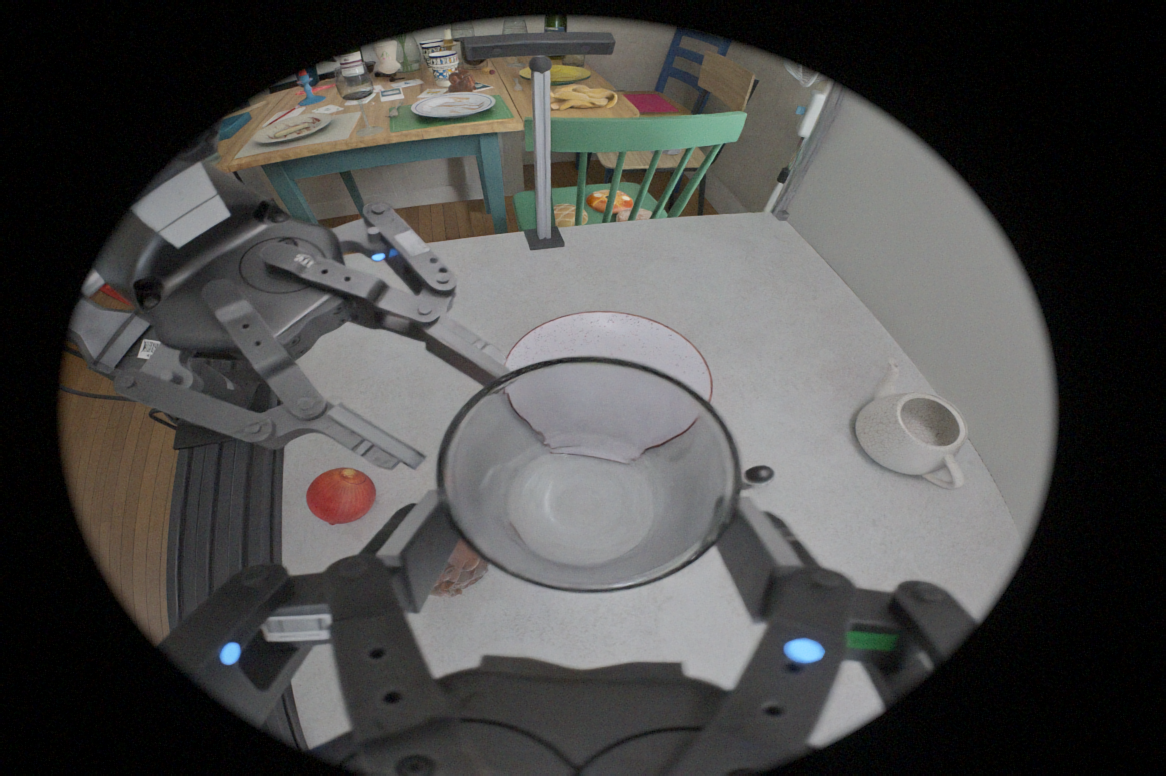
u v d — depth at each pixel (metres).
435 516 0.108
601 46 0.409
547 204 0.645
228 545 0.413
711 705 0.052
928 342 0.562
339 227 0.169
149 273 0.125
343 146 0.880
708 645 0.404
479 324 0.625
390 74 1.085
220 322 0.139
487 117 0.916
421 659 0.055
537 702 0.053
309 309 0.150
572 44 0.403
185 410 0.128
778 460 0.513
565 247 0.720
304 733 0.346
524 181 2.038
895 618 0.069
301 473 0.498
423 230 1.818
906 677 0.066
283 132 0.879
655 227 0.754
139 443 1.255
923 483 0.495
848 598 0.070
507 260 0.700
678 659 0.397
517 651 0.401
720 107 1.628
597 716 0.051
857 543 0.457
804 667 0.051
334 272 0.150
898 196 0.529
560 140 0.719
